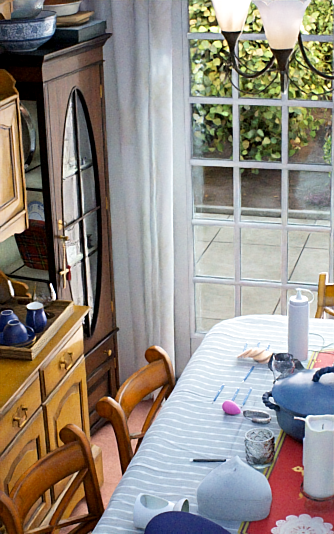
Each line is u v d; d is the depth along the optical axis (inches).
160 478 111.44
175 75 178.24
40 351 141.20
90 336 171.13
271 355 136.17
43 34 147.49
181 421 122.58
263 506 102.70
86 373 171.17
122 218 181.06
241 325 147.91
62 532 153.23
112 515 104.75
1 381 133.09
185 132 181.34
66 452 113.68
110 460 172.20
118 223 181.52
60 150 155.00
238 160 180.94
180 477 111.55
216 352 139.52
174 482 110.65
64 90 153.97
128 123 171.72
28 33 146.01
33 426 137.83
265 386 130.64
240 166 181.09
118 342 190.22
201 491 104.06
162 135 170.70
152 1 164.30
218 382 132.05
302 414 113.95
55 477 112.48
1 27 145.58
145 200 178.95
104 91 165.70
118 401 123.13
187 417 123.60
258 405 126.07
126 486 109.72
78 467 114.86
